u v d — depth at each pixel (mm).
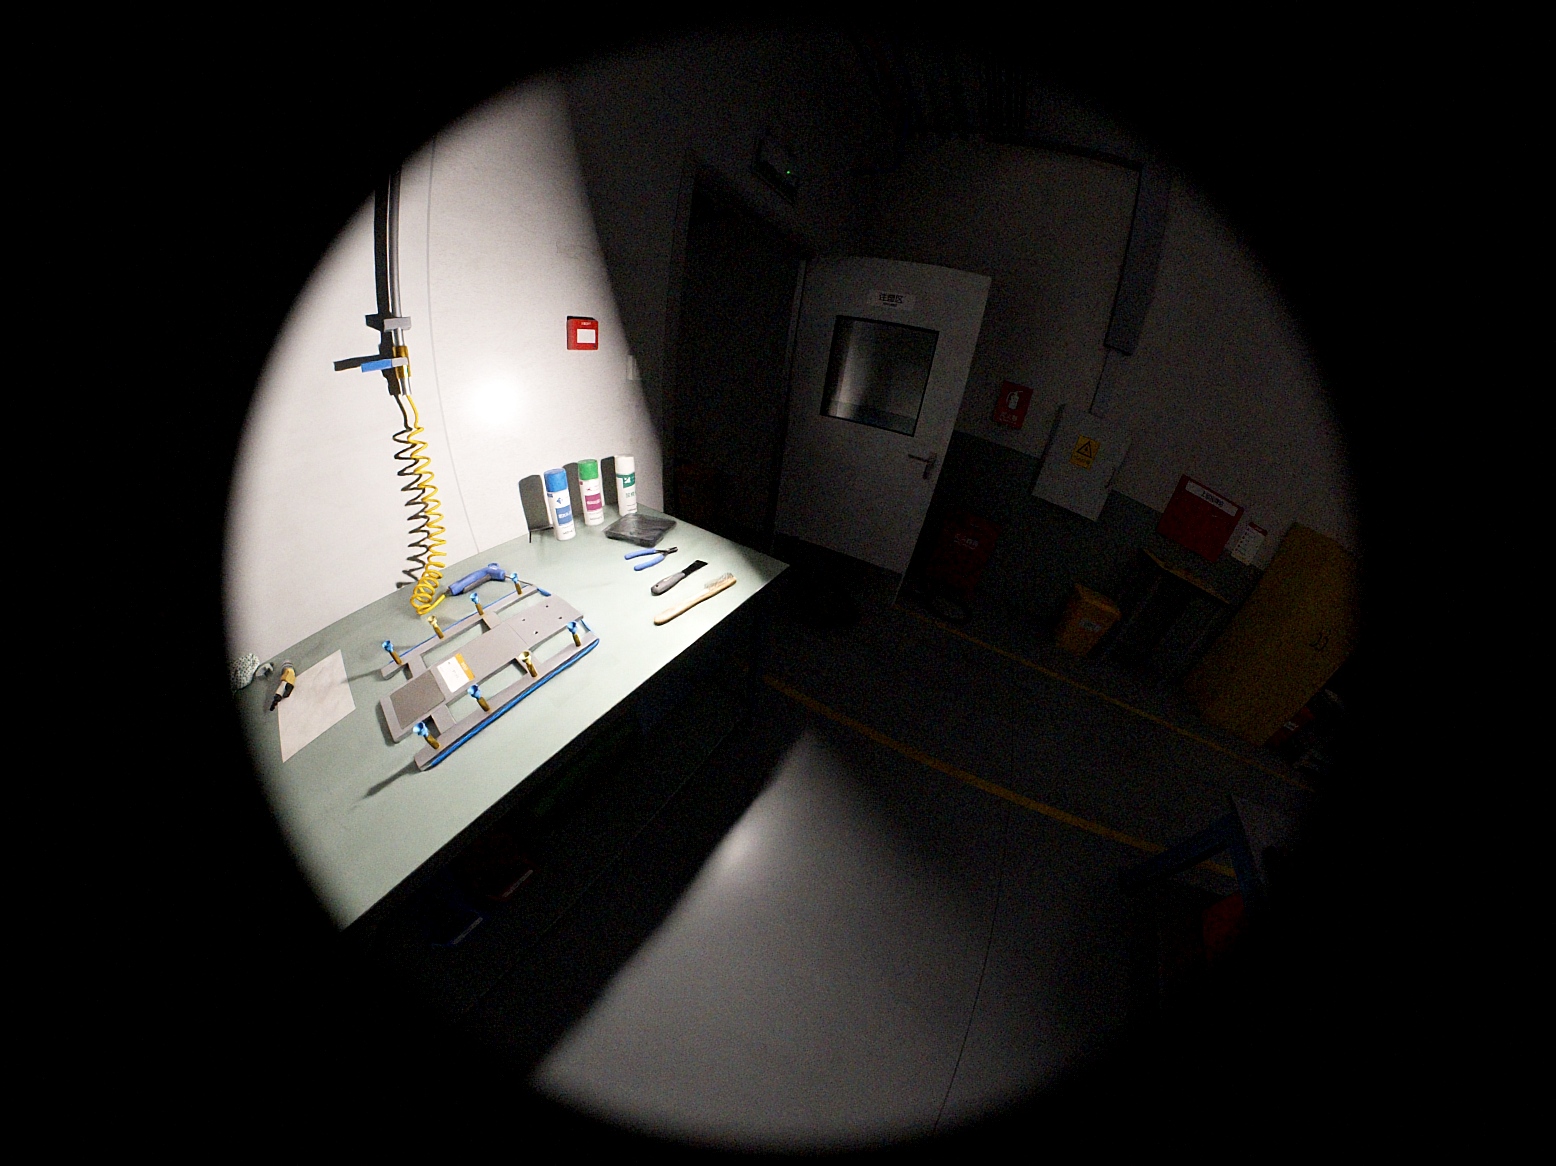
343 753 247
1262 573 1290
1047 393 1787
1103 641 2010
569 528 865
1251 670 1245
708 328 2358
